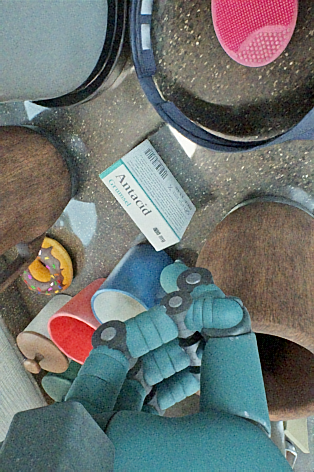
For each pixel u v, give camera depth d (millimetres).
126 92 302
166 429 73
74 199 401
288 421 446
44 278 472
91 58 251
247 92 266
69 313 382
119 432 70
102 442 60
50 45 204
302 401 210
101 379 118
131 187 277
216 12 224
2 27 168
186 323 136
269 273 205
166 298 145
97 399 112
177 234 294
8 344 581
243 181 311
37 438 51
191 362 152
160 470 63
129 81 295
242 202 320
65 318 444
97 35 240
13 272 338
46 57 208
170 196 311
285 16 212
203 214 348
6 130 304
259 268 210
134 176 275
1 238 276
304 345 173
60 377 529
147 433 70
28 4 176
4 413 589
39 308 580
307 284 202
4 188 271
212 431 74
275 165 292
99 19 233
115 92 306
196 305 135
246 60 233
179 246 384
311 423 490
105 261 445
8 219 276
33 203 298
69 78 249
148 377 143
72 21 210
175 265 182
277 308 181
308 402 205
